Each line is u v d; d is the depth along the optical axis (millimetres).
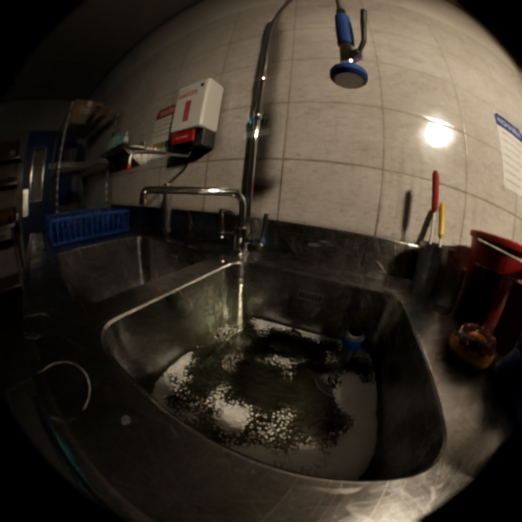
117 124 910
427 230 430
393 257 472
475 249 261
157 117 734
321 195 537
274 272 483
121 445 55
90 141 1178
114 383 109
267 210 609
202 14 509
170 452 69
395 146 422
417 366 181
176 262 613
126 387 112
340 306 431
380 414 209
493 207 301
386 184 458
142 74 753
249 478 62
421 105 348
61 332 128
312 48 423
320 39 400
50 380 62
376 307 397
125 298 252
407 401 159
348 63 185
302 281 459
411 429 112
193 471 59
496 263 189
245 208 554
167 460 61
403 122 392
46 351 87
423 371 161
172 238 678
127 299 251
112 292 567
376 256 492
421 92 332
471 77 187
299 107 502
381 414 206
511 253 151
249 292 520
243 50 510
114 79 928
